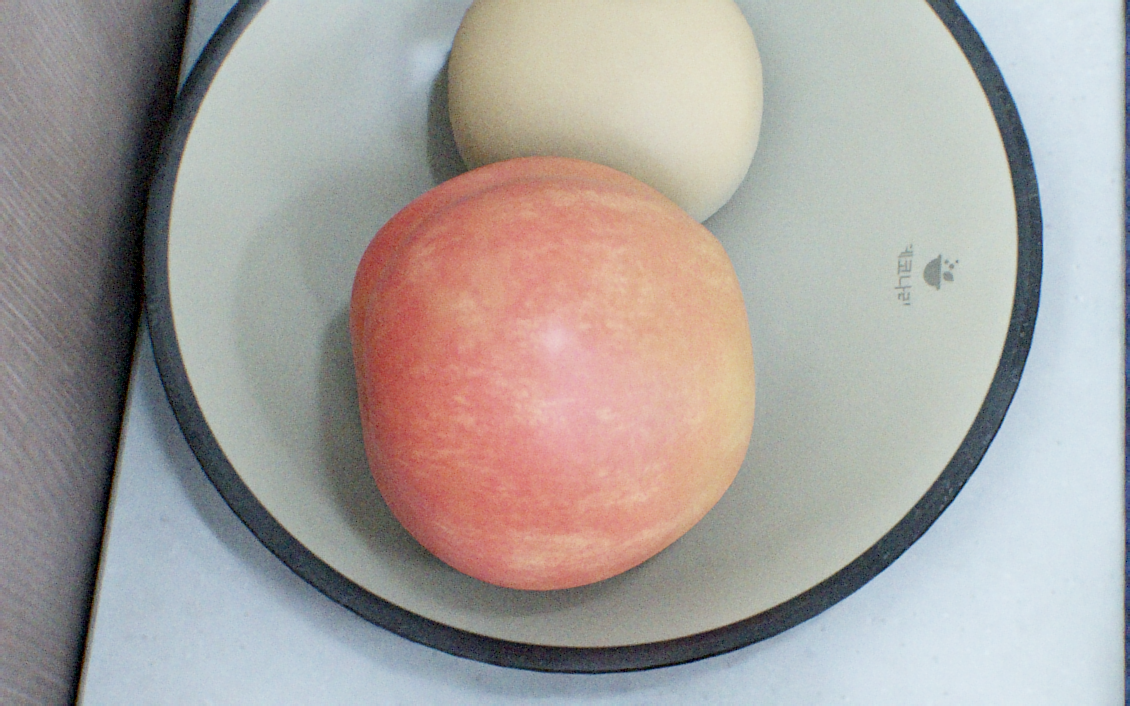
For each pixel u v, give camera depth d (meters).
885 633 0.483
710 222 0.503
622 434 0.413
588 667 0.456
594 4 0.470
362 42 0.508
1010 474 0.493
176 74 0.530
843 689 0.480
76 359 0.470
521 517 0.419
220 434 0.472
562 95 0.465
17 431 0.437
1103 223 0.509
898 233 0.496
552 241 0.413
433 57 0.512
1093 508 0.490
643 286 0.415
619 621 0.463
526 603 0.466
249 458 0.472
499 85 0.469
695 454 0.425
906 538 0.463
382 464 0.432
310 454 0.479
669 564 0.473
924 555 0.488
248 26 0.498
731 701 0.479
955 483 0.466
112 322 0.494
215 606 0.486
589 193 0.424
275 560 0.489
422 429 0.414
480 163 0.478
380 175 0.506
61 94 0.447
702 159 0.472
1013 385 0.472
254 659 0.483
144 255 0.482
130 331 0.509
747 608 0.461
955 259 0.488
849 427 0.483
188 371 0.476
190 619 0.486
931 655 0.482
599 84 0.465
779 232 0.502
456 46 0.482
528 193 0.422
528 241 0.413
